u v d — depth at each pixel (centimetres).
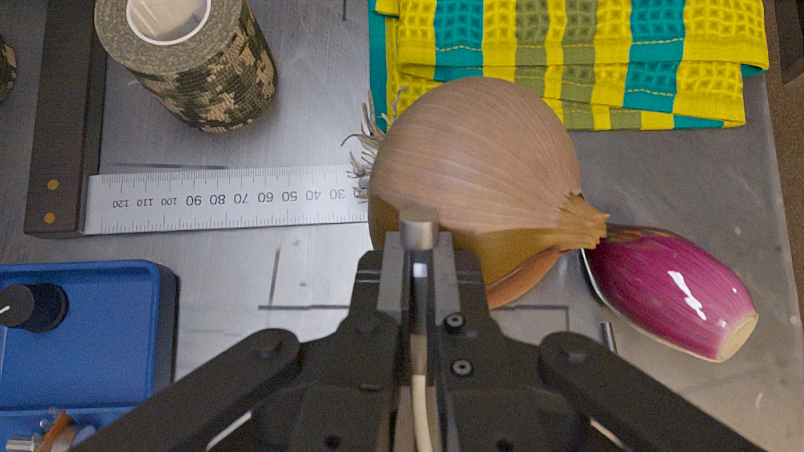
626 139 21.7
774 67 115.3
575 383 8.4
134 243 21.1
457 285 11.8
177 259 20.9
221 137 22.0
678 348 17.1
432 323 10.6
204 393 8.4
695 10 20.6
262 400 8.7
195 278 20.8
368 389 7.7
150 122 22.3
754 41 20.8
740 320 15.9
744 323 16.1
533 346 9.9
